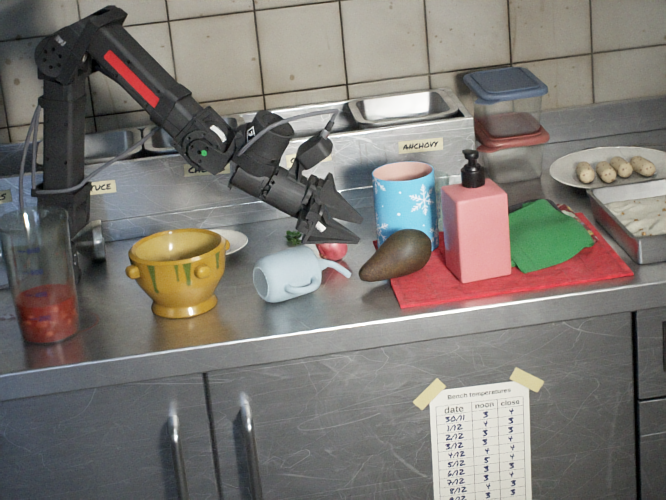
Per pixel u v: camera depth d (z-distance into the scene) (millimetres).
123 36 2297
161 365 2206
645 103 2902
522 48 2858
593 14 2855
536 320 2263
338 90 2837
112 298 2397
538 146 2895
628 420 2372
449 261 2352
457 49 2842
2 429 2237
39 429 2245
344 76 2830
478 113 2888
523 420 2347
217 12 2760
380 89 2847
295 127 2809
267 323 2256
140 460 2283
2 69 2742
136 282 2311
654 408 2371
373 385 2295
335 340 2230
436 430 2332
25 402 2229
